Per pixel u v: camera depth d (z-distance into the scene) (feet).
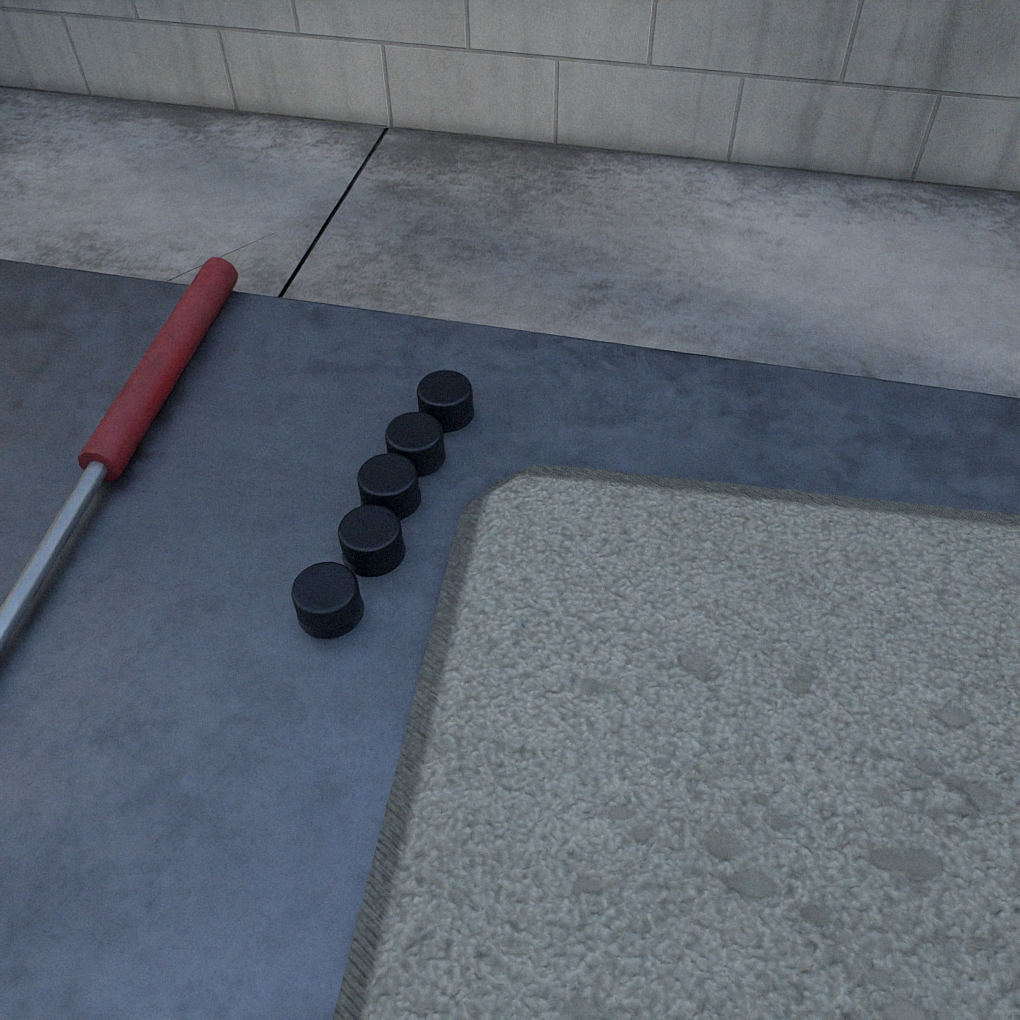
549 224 6.671
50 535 1.475
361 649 1.389
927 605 1.393
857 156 6.911
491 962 1.080
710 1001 1.050
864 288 6.143
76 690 1.350
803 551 1.461
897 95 6.535
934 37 6.215
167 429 1.695
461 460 1.636
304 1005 1.079
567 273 6.291
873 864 1.147
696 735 1.260
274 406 1.731
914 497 1.568
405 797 1.219
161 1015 1.075
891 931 1.096
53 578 1.481
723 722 1.273
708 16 6.432
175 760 1.278
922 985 1.059
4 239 6.634
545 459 1.635
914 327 5.878
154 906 1.153
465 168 7.177
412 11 6.860
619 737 1.260
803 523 1.497
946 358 5.684
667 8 6.453
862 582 1.422
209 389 1.764
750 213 6.729
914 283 6.172
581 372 1.781
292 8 7.044
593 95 7.018
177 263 6.421
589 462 1.629
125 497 1.590
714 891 1.129
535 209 6.798
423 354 1.821
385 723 1.310
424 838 1.175
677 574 1.436
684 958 1.080
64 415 1.723
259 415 1.716
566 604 1.401
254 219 6.759
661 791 1.210
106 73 7.805
